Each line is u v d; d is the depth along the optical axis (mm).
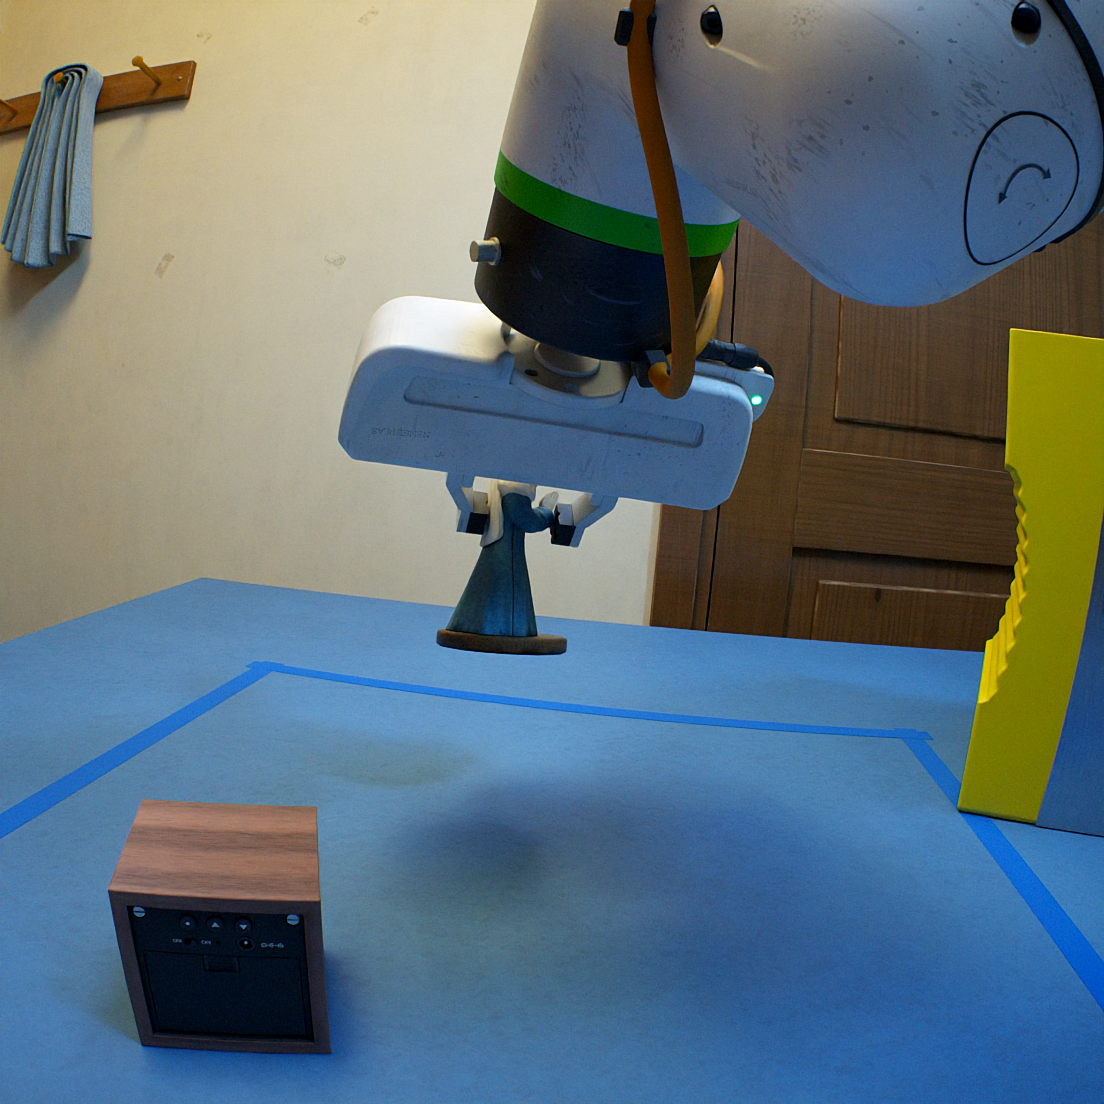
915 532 1139
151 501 1240
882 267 174
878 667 829
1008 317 1090
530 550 1193
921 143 150
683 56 194
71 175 1113
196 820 270
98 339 1217
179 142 1165
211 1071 220
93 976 254
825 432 1146
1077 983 273
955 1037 252
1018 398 428
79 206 1129
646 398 385
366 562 1218
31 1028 214
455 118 1126
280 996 236
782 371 1130
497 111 1119
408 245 1156
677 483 422
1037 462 426
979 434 1117
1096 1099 197
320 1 1116
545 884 380
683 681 747
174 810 275
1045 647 432
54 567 1273
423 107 1128
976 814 462
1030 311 1084
